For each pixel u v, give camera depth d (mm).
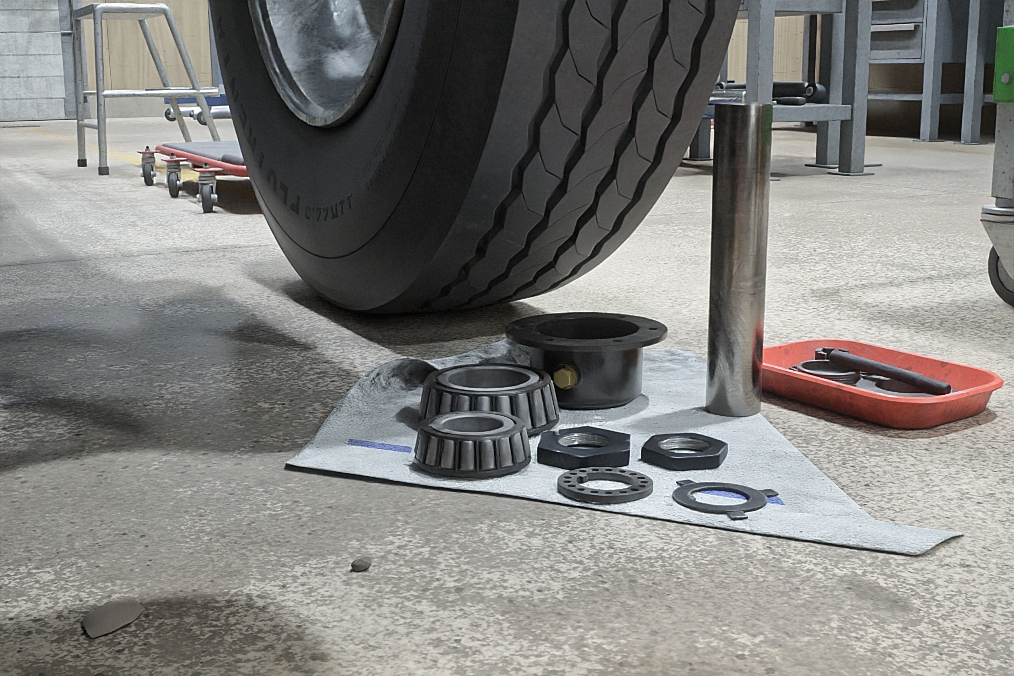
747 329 958
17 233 2203
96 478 843
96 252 1947
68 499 801
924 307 1423
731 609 627
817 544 712
